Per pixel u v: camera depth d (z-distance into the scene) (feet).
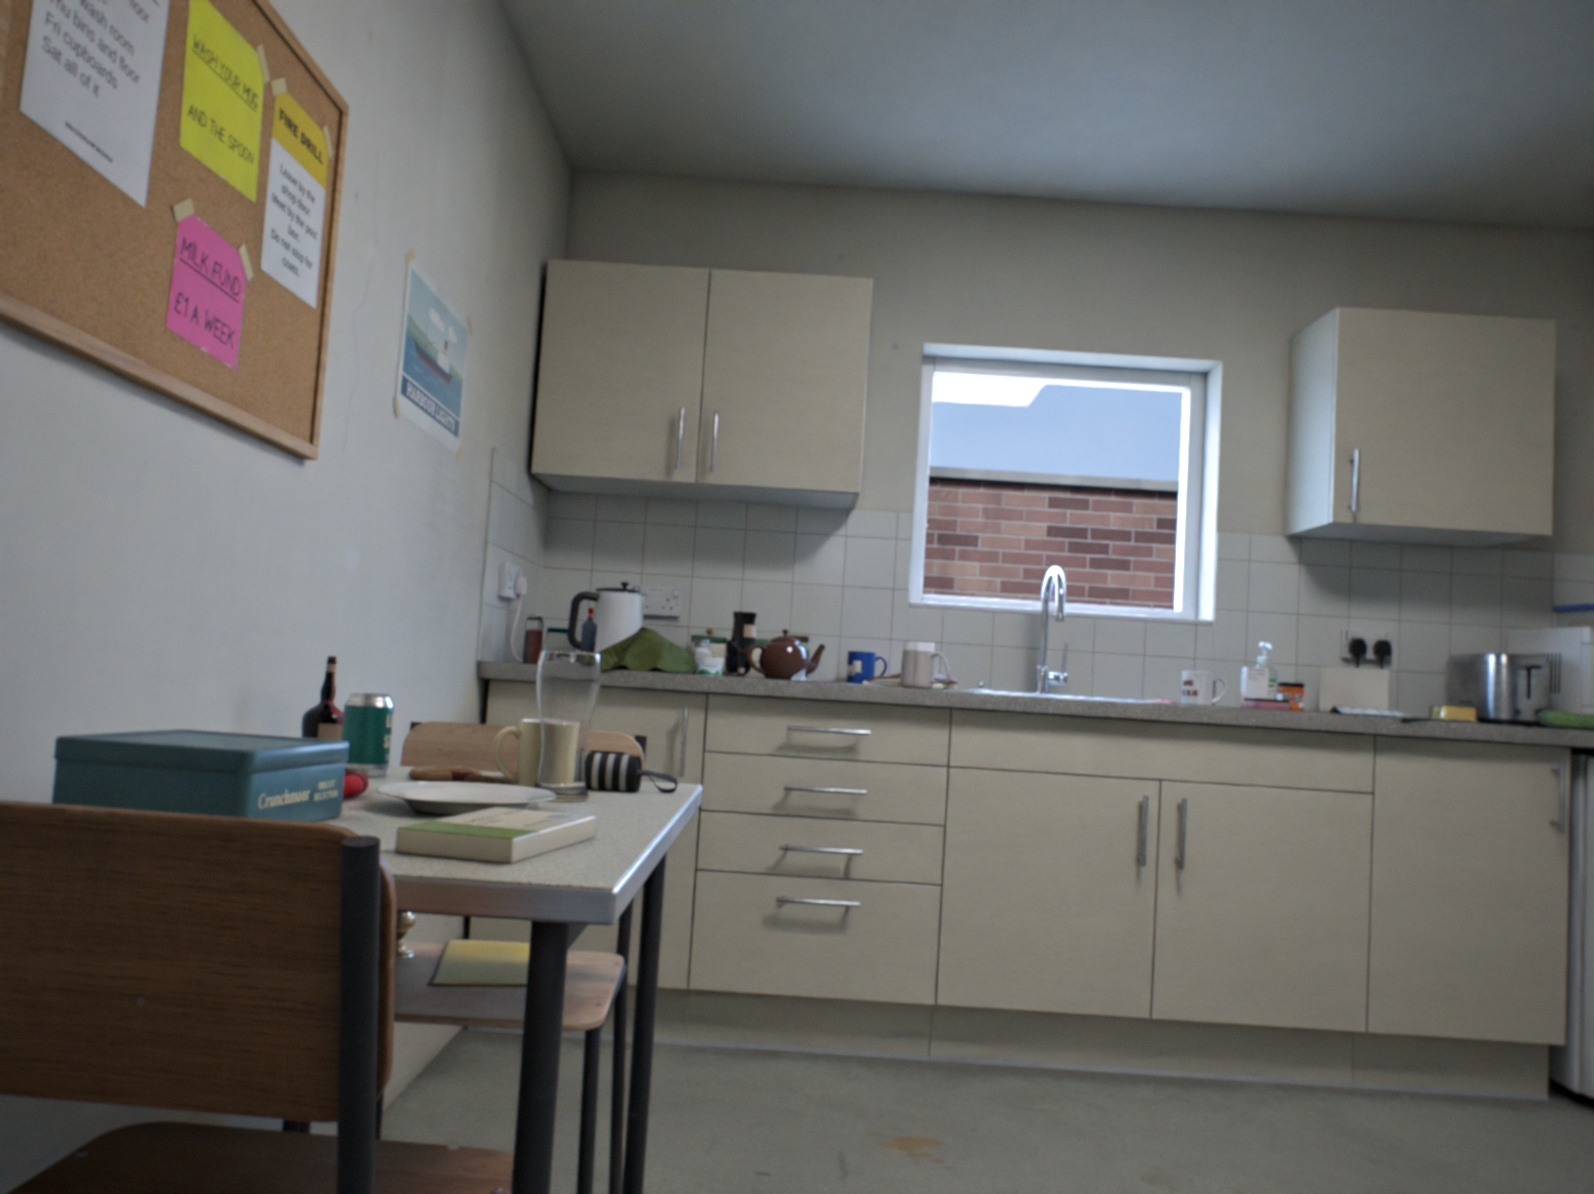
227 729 5.177
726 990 9.194
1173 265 11.522
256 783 3.426
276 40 5.138
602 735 6.396
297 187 5.428
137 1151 3.457
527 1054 3.082
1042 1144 7.753
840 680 11.232
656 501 11.352
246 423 5.040
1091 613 11.296
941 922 9.225
